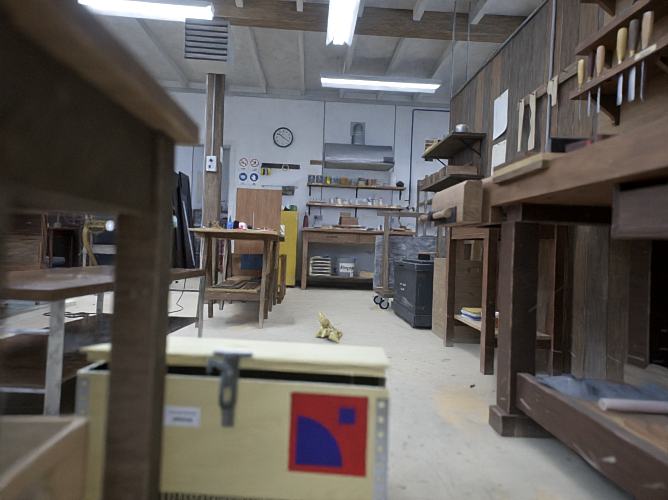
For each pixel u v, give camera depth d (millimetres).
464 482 1105
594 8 2057
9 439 601
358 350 1010
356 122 6465
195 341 1045
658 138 801
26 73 353
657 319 1419
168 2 3786
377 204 6484
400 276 3745
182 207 7782
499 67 3053
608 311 1866
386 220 4353
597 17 2032
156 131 633
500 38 4331
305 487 805
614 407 1104
